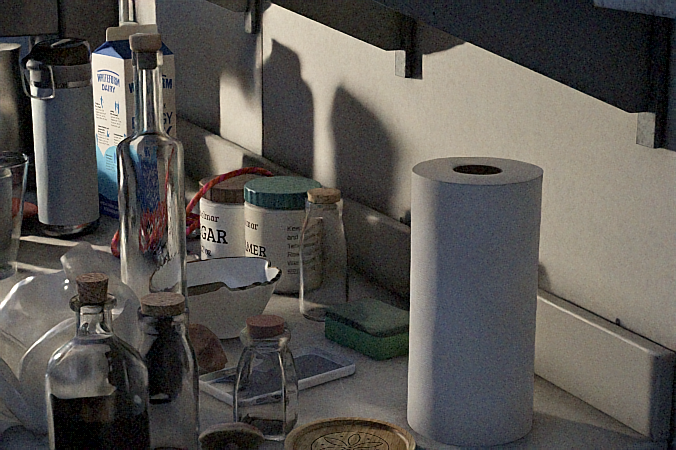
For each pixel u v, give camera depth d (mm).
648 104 1153
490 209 1119
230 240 1670
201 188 1658
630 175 1206
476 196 1116
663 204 1170
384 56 1590
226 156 2014
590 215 1266
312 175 1806
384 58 1591
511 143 1371
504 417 1171
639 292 1213
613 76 1130
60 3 2030
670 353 1166
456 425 1170
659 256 1183
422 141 1532
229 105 2042
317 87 1762
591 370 1251
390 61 1579
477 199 1116
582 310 1276
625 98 1141
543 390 1297
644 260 1202
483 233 1123
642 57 1138
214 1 1882
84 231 1809
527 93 1336
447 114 1477
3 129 2069
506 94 1369
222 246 1674
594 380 1249
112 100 1863
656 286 1191
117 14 2071
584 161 1265
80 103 1768
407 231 1546
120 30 1859
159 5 2274
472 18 1056
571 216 1293
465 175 1141
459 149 1462
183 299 1106
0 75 2063
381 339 1366
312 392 1289
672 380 1173
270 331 1163
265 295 1436
